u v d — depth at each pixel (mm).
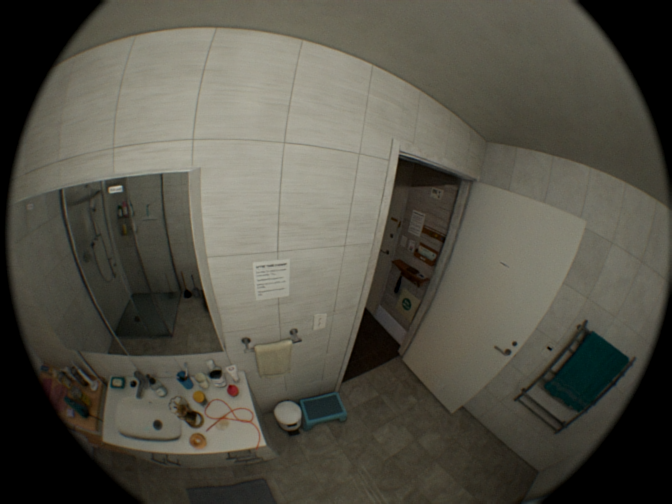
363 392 1545
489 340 1091
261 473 655
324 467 804
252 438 523
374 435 1109
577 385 379
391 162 810
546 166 806
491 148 1168
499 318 1047
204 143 466
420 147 875
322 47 489
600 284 468
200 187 506
